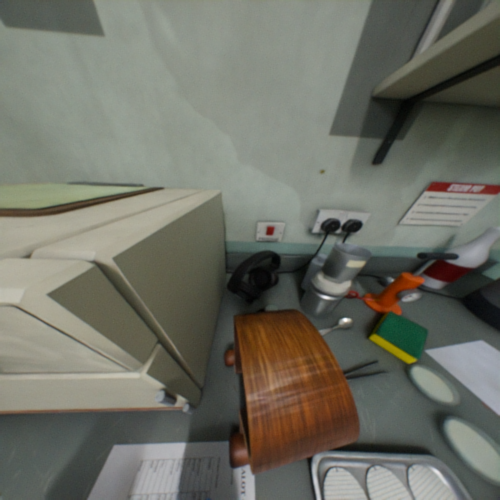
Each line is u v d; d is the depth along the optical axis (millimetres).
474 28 158
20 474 173
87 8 226
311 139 334
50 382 89
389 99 295
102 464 181
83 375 85
